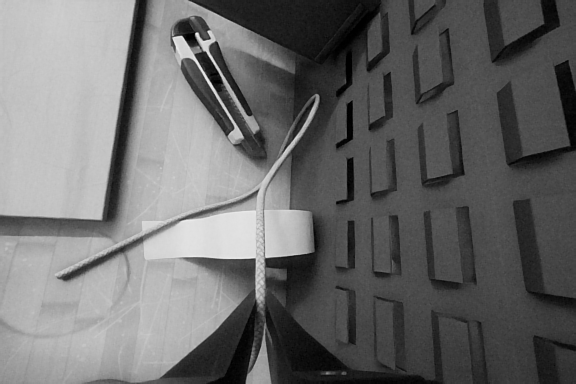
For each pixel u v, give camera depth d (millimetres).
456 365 102
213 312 220
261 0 177
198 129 239
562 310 81
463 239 180
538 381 84
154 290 200
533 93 91
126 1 211
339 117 201
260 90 282
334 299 185
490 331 98
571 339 79
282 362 71
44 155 168
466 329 100
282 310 95
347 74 337
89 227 186
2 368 153
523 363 88
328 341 185
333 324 183
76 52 187
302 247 176
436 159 121
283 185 277
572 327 79
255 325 110
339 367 63
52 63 178
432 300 120
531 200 88
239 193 250
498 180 102
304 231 181
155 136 219
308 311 214
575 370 74
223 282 228
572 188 83
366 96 183
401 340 213
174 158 224
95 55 193
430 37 134
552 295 84
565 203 80
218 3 180
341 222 181
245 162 258
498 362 94
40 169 166
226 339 74
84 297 178
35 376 160
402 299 134
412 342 126
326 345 187
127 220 198
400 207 143
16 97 166
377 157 157
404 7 160
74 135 178
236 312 92
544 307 85
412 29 150
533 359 86
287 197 277
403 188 143
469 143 114
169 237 211
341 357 171
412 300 129
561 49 90
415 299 128
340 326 168
